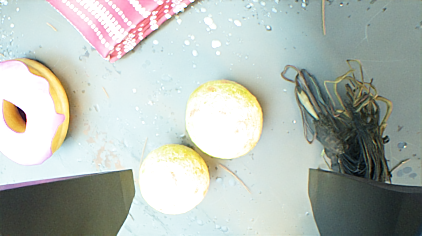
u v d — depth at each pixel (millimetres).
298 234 232
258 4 154
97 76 261
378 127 120
